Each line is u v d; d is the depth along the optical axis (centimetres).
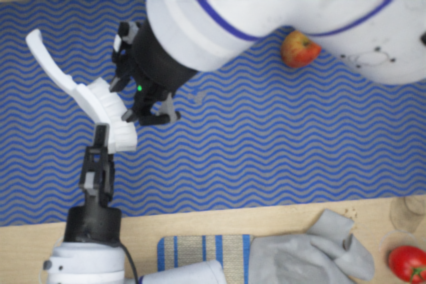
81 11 56.9
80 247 31.5
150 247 55.3
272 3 16.1
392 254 52.7
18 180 55.6
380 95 56.6
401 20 17.7
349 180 55.9
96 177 32.1
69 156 55.8
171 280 40.7
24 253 55.1
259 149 56.0
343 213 55.8
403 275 50.4
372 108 56.5
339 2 16.1
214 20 17.7
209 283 39.3
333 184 55.8
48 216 55.3
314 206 55.8
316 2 16.3
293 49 50.5
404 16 17.5
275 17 17.4
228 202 55.6
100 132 36.7
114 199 55.5
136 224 55.5
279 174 55.8
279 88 56.5
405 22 17.9
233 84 56.5
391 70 23.0
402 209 55.9
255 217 55.6
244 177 55.8
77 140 55.9
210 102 56.3
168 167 55.8
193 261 54.9
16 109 56.1
